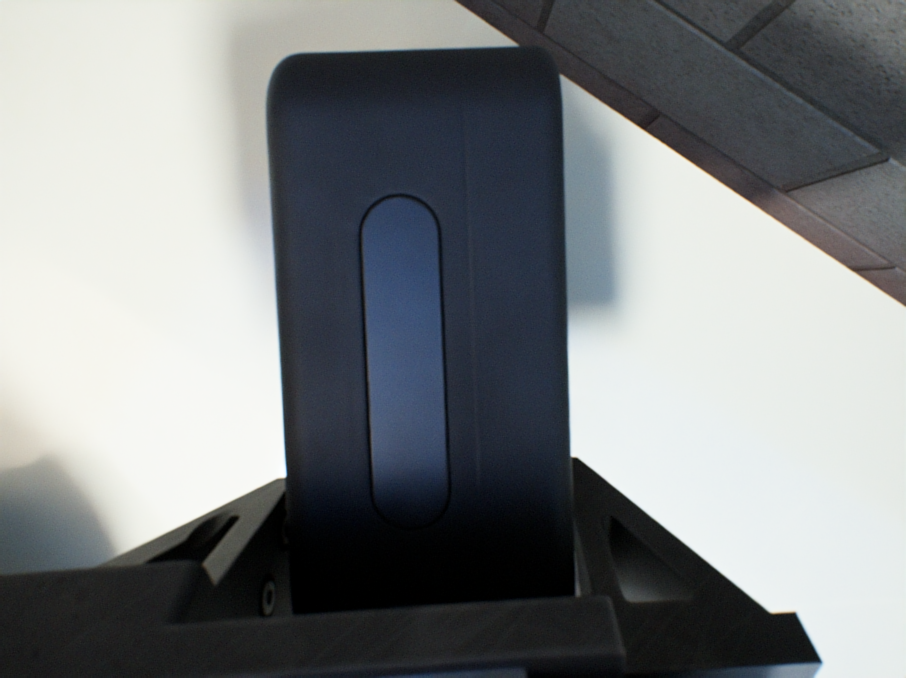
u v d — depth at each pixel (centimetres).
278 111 10.0
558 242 10.2
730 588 9.9
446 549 10.4
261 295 18.8
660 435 19.2
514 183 10.1
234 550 9.5
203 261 18.7
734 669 8.9
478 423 10.3
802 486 19.4
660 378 19.1
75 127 18.4
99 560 19.2
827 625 19.7
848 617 19.6
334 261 10.1
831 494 19.4
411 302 10.1
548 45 80.6
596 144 18.7
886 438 19.3
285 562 11.6
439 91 10.0
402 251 10.1
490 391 10.3
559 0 69.0
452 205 10.1
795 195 78.9
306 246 10.1
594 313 19.0
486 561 10.4
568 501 10.5
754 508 19.4
